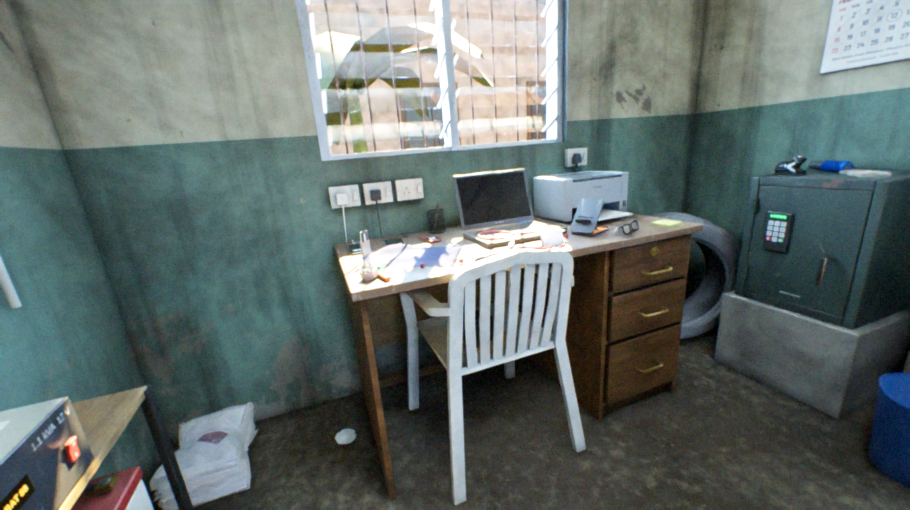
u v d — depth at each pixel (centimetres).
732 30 191.5
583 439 137.5
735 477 122.3
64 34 116.5
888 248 130.7
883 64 145.0
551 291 119.3
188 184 137.3
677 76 205.8
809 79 166.4
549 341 131.1
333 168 153.8
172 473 95.3
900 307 145.3
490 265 105.1
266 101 139.8
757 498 114.8
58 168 118.5
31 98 112.0
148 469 138.7
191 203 139.0
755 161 191.8
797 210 145.7
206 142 136.1
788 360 154.6
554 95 186.7
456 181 150.6
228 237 146.0
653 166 215.1
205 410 158.3
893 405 113.7
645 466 129.0
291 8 135.7
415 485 128.6
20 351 92.1
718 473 124.2
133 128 127.9
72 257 117.6
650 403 159.0
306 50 142.9
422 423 157.8
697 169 220.9
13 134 102.4
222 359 155.9
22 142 105.1
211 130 135.8
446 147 171.8
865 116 151.9
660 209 225.1
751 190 159.5
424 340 188.3
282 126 143.6
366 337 106.5
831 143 163.1
